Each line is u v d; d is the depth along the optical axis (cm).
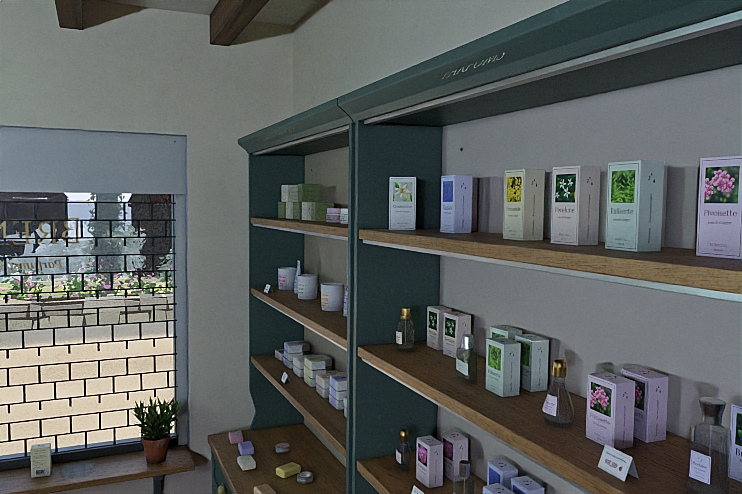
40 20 259.8
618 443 96.9
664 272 76.0
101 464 276.5
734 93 93.6
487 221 152.9
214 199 293.6
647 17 75.6
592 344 121.3
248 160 298.9
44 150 265.3
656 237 93.7
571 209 106.8
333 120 173.8
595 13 80.1
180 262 293.7
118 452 287.4
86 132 271.4
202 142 289.6
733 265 72.9
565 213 108.1
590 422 101.2
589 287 121.8
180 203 291.9
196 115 287.7
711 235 84.8
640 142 109.8
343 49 242.9
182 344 296.6
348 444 171.5
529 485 130.1
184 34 283.2
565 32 86.5
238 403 304.7
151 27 277.4
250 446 255.4
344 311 208.8
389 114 146.9
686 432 102.3
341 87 245.5
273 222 240.0
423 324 173.2
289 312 222.5
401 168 167.2
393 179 159.3
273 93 301.6
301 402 215.3
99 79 270.3
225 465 243.9
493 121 149.8
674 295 104.0
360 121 161.5
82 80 267.6
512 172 121.2
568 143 126.4
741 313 93.3
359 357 165.9
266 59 299.2
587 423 101.8
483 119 153.6
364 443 168.2
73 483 258.3
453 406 121.4
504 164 146.2
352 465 169.0
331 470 240.4
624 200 94.8
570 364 127.0
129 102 275.8
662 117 105.5
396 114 143.6
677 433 103.9
